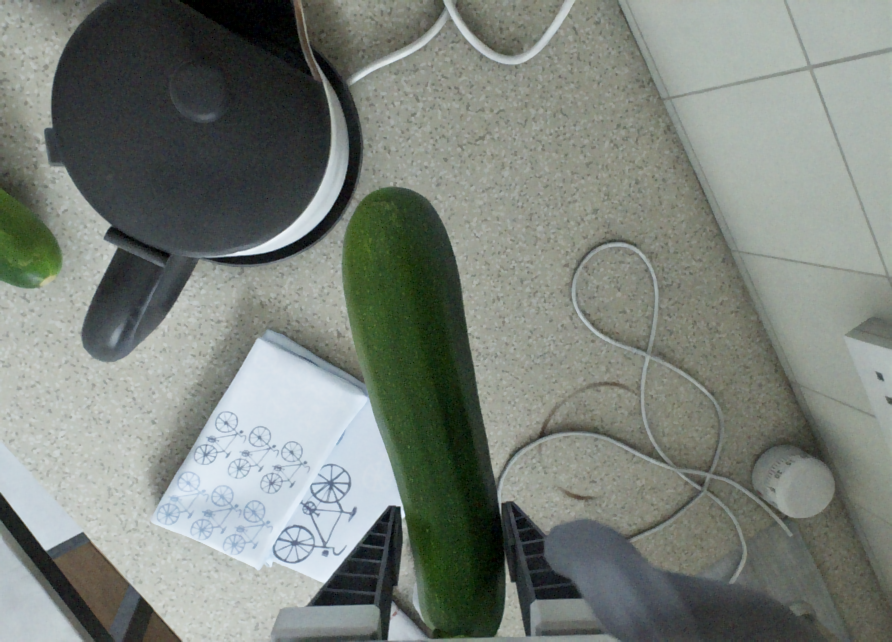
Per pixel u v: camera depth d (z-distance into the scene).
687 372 0.597
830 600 0.684
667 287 0.574
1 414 0.497
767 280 0.550
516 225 0.537
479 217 0.530
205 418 0.526
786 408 0.625
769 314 0.579
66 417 0.506
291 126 0.280
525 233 0.540
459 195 0.523
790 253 0.499
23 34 0.445
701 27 0.442
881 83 0.341
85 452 0.514
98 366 0.502
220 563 0.556
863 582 0.692
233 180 0.279
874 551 0.663
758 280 0.563
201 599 0.560
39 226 0.441
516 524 0.236
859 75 0.351
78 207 0.475
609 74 0.523
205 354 0.514
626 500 0.615
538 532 0.225
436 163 0.514
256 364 0.505
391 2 0.482
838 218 0.429
